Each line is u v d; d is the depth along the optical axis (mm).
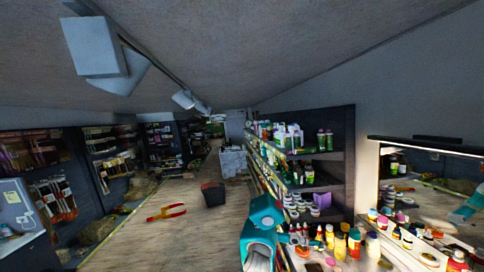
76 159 2354
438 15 589
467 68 550
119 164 3002
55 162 1924
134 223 2695
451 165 613
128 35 552
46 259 1573
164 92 1670
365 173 1053
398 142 689
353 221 1158
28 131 1737
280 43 729
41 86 1106
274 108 2817
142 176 3853
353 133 1023
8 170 1586
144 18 484
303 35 670
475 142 550
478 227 568
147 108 3179
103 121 3060
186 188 3937
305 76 1443
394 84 791
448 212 644
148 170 4580
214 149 8749
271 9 489
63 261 1837
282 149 1264
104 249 2169
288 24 579
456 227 627
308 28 617
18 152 1621
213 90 1778
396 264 912
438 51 616
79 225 2245
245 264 587
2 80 925
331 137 1055
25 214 1502
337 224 1258
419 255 704
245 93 2197
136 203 3148
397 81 776
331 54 926
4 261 1301
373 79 897
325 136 1076
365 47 859
